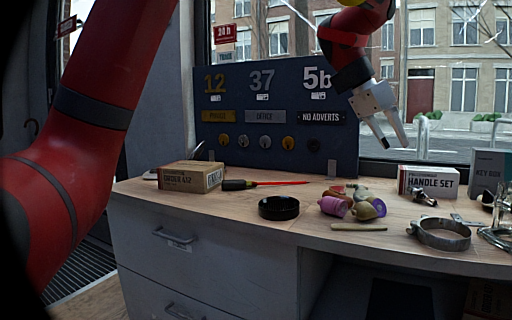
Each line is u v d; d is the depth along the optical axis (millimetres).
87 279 1212
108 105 310
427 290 717
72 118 290
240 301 616
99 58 292
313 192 748
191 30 1121
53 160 249
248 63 984
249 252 581
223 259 617
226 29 1093
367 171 915
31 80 1771
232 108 1042
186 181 744
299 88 916
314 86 890
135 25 310
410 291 718
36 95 1746
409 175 704
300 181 828
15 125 1745
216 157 1111
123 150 1326
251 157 1039
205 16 1114
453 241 413
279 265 553
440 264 406
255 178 899
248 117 1013
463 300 661
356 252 464
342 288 755
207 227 622
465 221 524
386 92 585
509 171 606
